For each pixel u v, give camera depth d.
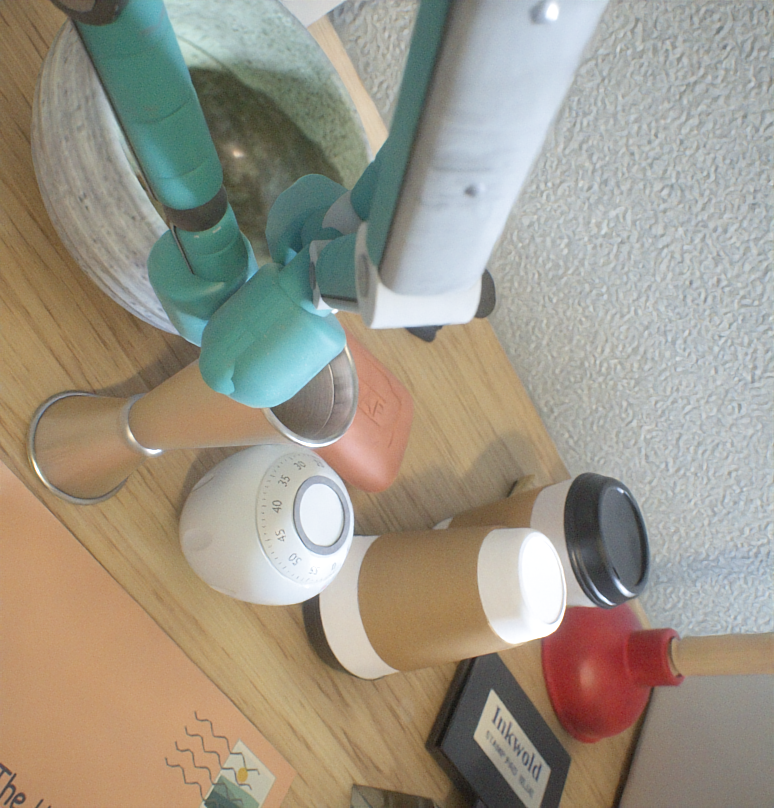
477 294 0.116
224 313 0.178
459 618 0.355
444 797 0.449
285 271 0.173
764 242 0.494
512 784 0.472
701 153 0.482
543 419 0.630
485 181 0.093
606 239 0.533
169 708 0.336
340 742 0.402
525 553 0.354
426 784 0.441
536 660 0.540
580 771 0.552
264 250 0.384
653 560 0.659
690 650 0.526
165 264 0.192
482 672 0.473
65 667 0.308
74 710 0.307
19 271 0.328
